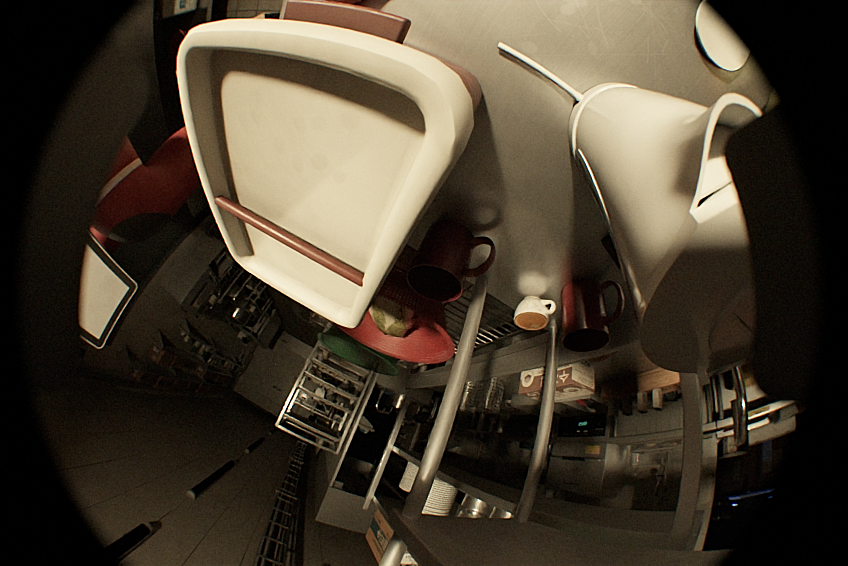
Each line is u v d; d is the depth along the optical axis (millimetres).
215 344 3369
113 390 945
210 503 891
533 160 223
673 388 385
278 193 165
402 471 3878
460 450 4155
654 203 54
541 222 284
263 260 279
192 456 1315
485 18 113
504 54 139
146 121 441
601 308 289
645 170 59
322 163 131
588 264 303
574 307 311
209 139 117
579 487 1326
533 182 245
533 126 191
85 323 125
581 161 151
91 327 139
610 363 495
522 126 196
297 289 287
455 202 310
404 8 118
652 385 417
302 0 54
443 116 72
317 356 2591
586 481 1311
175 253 1714
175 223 1608
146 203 186
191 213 1794
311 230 193
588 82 128
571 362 399
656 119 52
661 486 924
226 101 96
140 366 1340
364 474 2988
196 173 293
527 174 240
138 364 1329
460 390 305
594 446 1479
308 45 54
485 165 251
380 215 155
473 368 761
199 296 1951
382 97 88
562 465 1643
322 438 2140
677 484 785
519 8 94
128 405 1031
